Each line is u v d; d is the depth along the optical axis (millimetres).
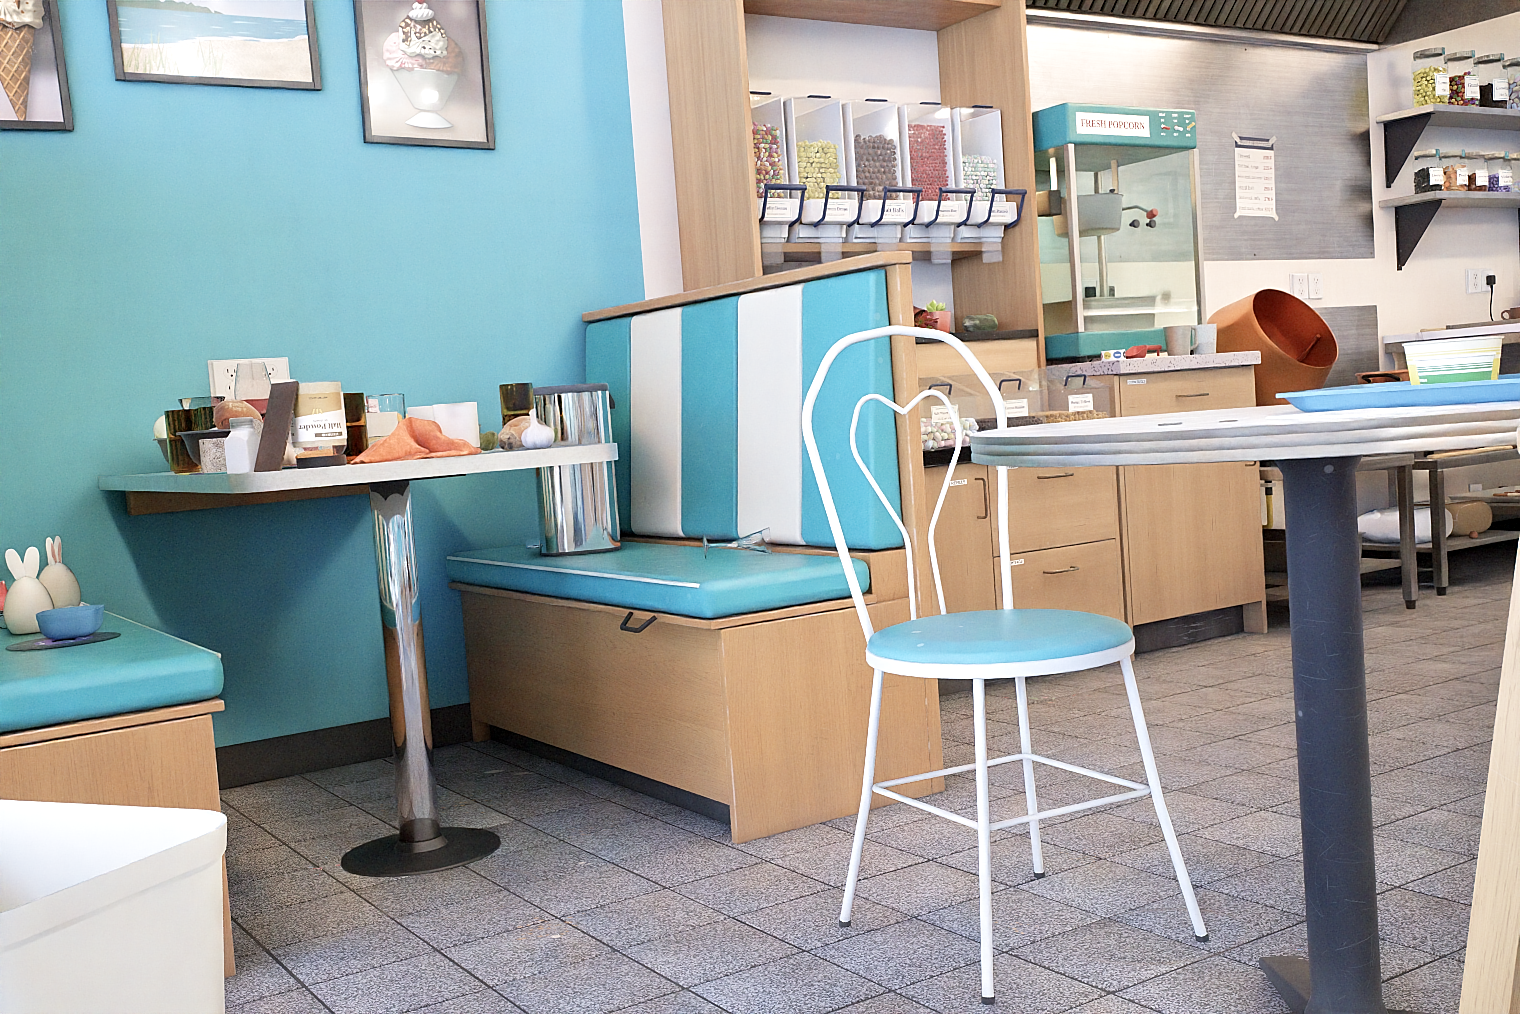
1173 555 4420
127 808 1296
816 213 4067
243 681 3588
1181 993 1981
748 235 3918
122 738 2213
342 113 3695
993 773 3180
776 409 3265
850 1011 1997
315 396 2613
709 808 2989
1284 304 5004
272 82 3585
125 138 3429
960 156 4407
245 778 3589
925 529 3025
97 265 3401
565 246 4024
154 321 3468
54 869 1330
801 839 2799
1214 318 4930
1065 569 4122
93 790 2193
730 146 3948
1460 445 1313
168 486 2820
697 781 2937
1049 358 4521
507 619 3634
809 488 3164
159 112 3467
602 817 3057
